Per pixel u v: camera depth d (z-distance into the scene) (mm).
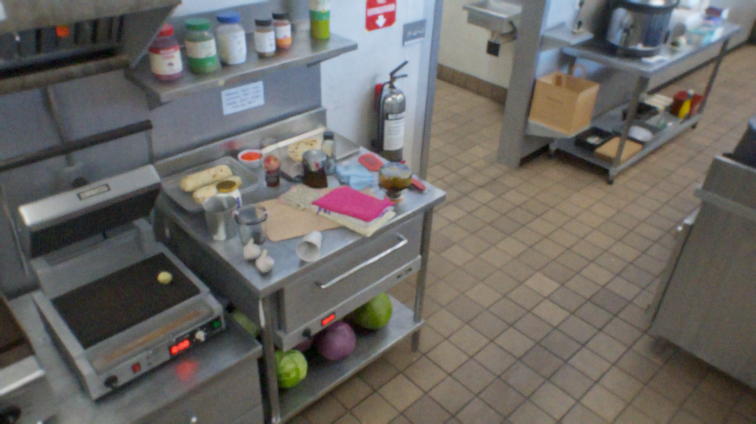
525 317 3031
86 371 1660
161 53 1892
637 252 3525
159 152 2249
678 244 2528
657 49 3837
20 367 1466
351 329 2641
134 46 1787
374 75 2882
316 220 2108
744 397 2660
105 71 1829
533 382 2683
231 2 2191
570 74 4079
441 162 4359
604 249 3538
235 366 1878
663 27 3748
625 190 4115
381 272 2275
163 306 1837
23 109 1858
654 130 4495
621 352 2854
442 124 4898
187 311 1896
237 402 1981
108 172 2142
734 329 2476
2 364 1505
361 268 2081
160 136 2223
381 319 2555
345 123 2887
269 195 2244
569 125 3871
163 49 1887
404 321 2694
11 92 1676
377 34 2776
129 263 2031
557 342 2894
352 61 2740
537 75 3964
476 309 3067
